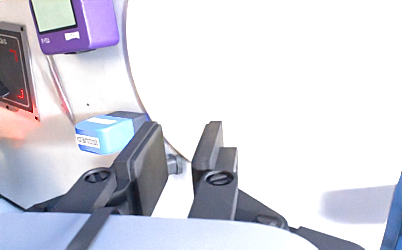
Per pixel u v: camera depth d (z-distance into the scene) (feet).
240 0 1.047
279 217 0.333
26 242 0.262
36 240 0.264
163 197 1.529
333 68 0.956
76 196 0.366
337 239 0.313
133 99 1.449
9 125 2.127
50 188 2.076
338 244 0.307
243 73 1.115
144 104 1.407
